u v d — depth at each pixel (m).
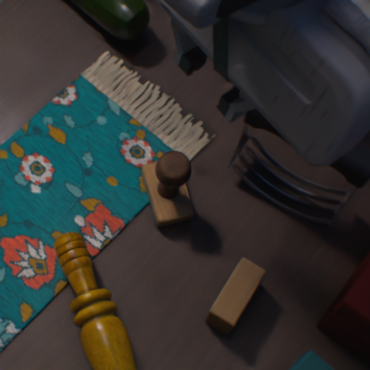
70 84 0.677
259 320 0.586
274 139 0.653
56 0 0.723
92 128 0.659
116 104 0.669
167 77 0.683
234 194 0.632
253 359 0.573
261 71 0.375
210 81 0.680
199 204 0.629
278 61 0.362
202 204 0.629
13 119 0.667
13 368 0.574
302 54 0.340
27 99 0.676
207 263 0.606
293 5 0.341
